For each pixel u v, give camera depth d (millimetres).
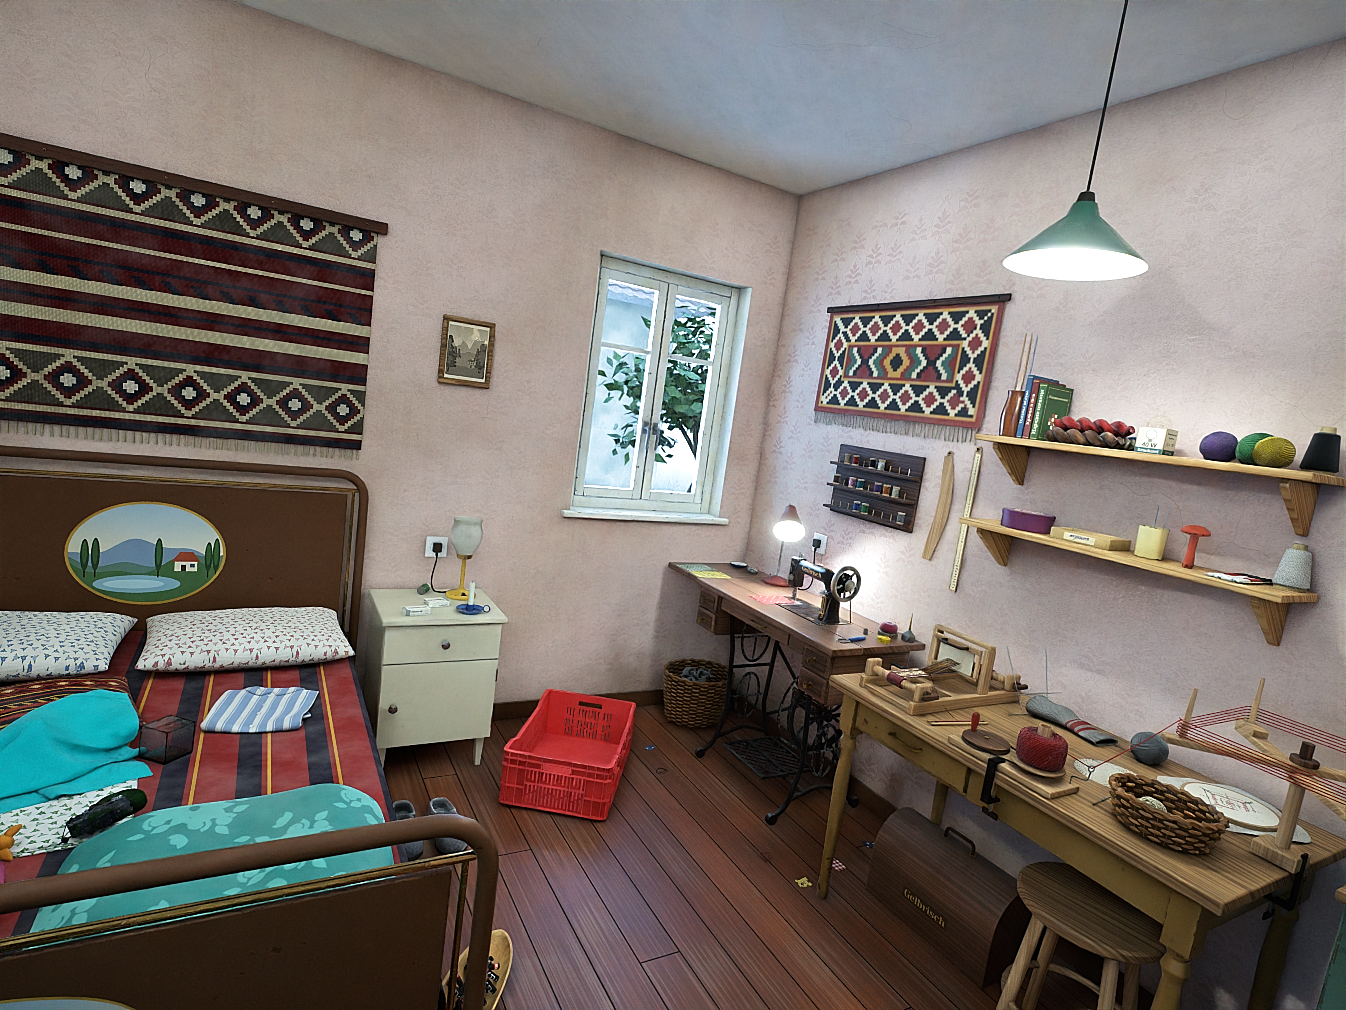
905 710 2061
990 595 2531
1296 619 1790
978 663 2178
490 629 2767
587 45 2338
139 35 2280
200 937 971
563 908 2148
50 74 2198
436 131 2736
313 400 2690
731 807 2827
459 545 2886
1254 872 1466
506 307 2979
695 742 3336
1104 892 1815
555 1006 1804
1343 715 1704
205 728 1882
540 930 2049
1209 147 2013
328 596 2785
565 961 1950
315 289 2628
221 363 2531
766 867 2480
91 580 2416
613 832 2557
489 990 1773
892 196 3035
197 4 2334
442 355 2874
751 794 2945
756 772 2892
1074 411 2305
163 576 2512
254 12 2408
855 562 3107
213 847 1328
